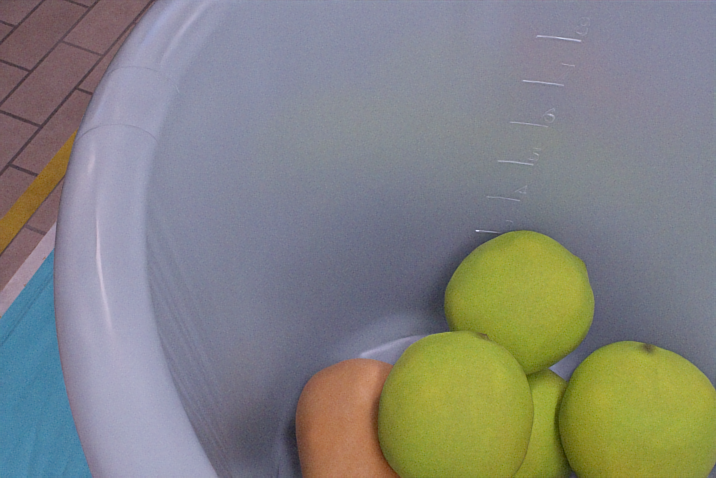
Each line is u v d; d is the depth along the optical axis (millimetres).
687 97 298
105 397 138
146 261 164
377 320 440
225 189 244
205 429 189
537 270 335
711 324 342
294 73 257
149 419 136
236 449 275
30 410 411
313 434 352
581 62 305
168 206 193
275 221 297
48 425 407
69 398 143
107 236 157
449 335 319
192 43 198
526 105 325
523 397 307
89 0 1946
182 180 205
